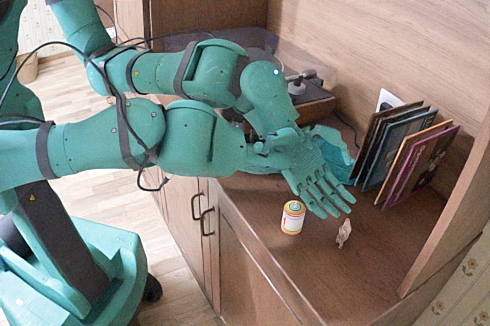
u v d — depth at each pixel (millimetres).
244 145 543
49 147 467
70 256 882
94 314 984
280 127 583
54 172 484
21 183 483
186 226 1236
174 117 503
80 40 698
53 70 3162
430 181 775
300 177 615
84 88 2835
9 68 576
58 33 3254
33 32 3090
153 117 482
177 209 1290
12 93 637
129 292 1046
